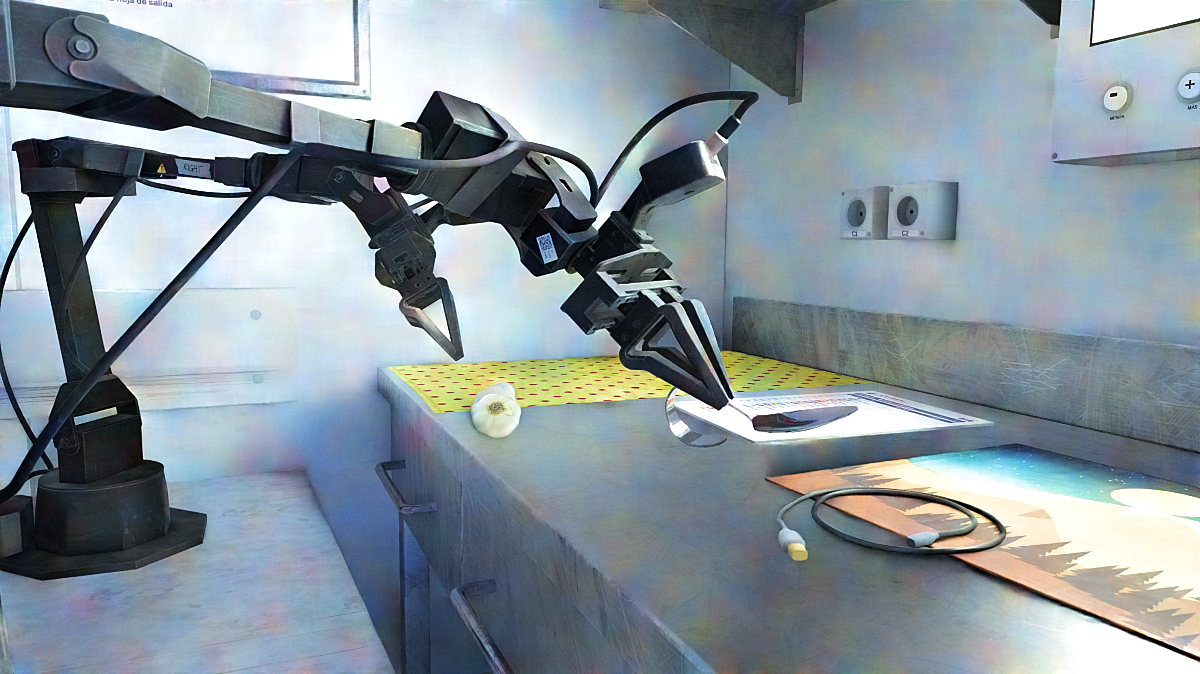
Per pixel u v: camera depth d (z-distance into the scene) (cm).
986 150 104.3
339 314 134.1
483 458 74.5
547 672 60.9
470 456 76.6
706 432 85.9
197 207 124.3
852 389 113.0
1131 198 87.6
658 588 46.6
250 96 44.7
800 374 125.2
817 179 135.0
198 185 124.1
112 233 120.4
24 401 116.6
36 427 119.2
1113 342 86.5
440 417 91.9
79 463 89.9
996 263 103.5
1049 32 95.7
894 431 86.5
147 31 119.0
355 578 139.7
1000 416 95.7
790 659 38.7
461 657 148.7
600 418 92.3
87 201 118.7
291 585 84.1
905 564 50.5
